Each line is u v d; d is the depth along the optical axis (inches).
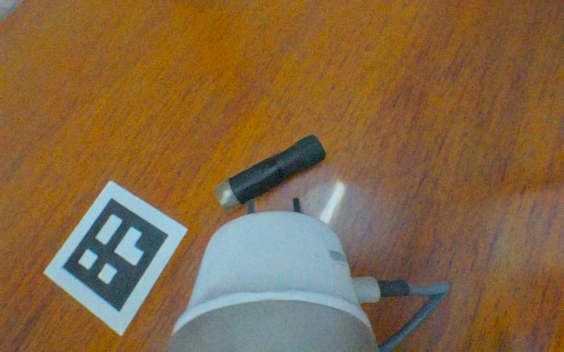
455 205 7.41
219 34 10.16
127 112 9.55
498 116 8.02
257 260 3.71
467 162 7.72
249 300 2.73
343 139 8.35
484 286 6.76
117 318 7.49
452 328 6.57
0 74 10.79
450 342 6.49
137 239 8.10
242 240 4.13
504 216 7.19
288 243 3.99
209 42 10.10
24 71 10.69
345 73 9.05
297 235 4.18
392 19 9.49
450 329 6.57
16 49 11.11
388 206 7.60
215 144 8.78
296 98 8.97
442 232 7.24
